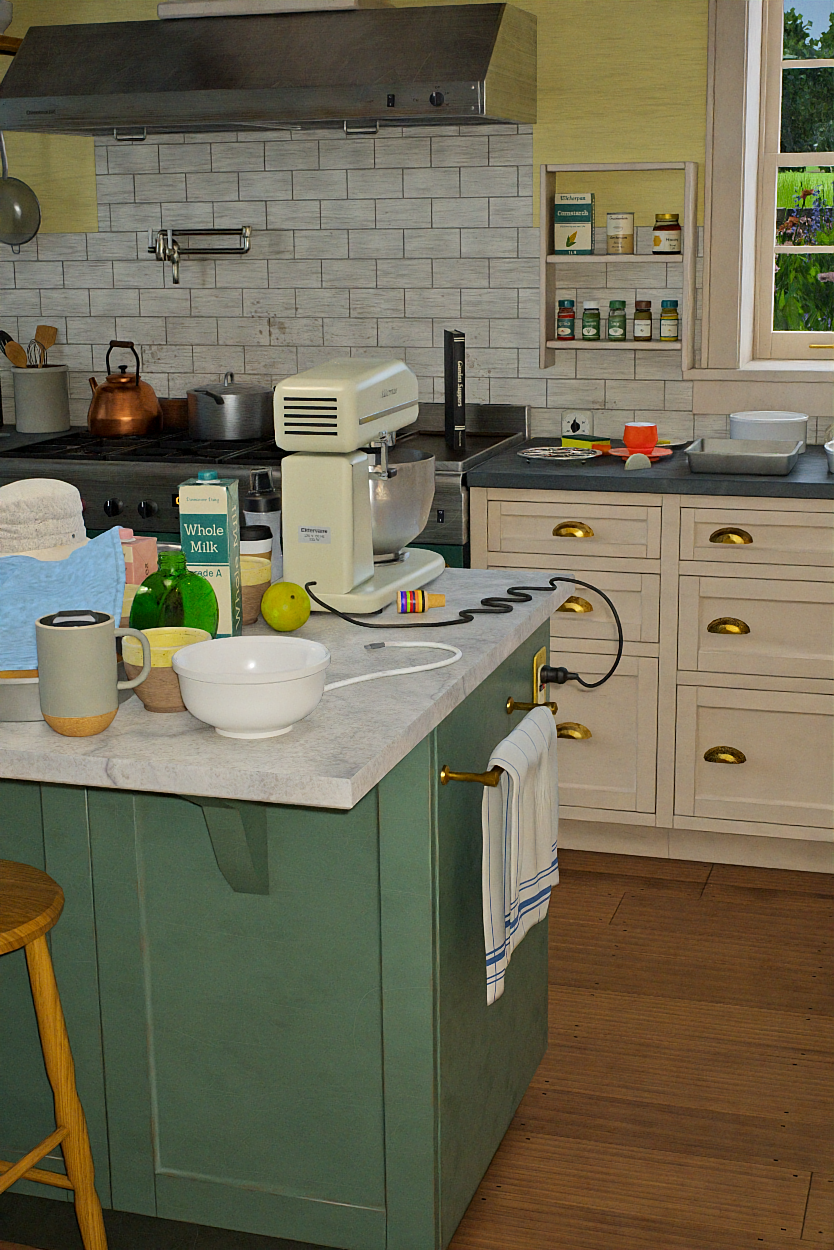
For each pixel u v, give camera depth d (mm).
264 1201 2437
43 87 4255
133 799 2356
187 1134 2461
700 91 4263
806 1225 2634
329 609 2502
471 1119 2510
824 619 3847
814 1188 2734
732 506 3843
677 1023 3299
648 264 4393
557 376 4524
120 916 2403
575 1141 2884
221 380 4802
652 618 3952
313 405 2500
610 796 4075
